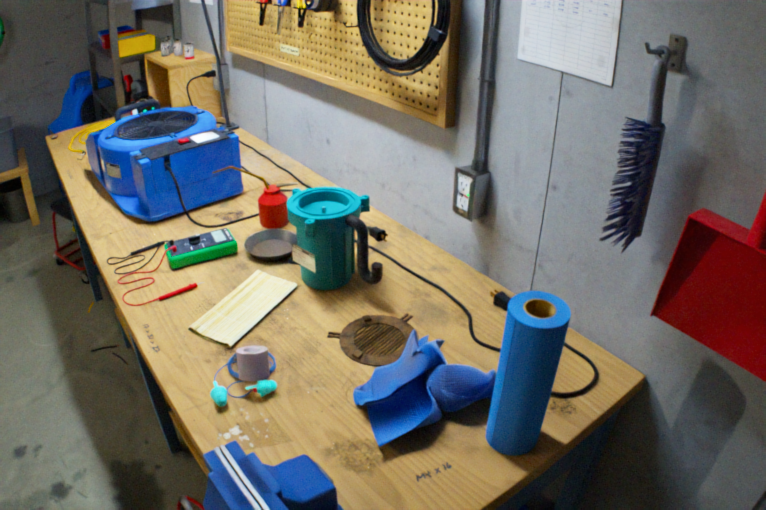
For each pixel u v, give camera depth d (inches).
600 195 40.02
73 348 92.51
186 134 62.69
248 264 53.15
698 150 32.56
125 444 75.28
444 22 42.94
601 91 37.03
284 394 38.89
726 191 31.79
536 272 47.62
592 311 43.90
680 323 35.18
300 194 49.06
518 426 33.18
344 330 45.04
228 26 78.33
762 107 28.01
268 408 37.63
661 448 41.57
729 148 30.72
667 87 32.86
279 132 77.12
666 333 38.65
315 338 44.30
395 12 49.65
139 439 76.48
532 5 38.82
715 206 32.75
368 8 50.16
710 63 29.82
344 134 64.32
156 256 53.87
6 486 64.26
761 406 33.18
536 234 46.29
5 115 131.24
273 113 76.91
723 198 32.11
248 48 75.18
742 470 35.39
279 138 77.66
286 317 46.45
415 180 56.75
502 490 32.27
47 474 67.92
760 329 30.27
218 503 26.16
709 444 37.56
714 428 36.91
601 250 41.46
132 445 75.31
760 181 29.63
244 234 58.03
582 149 40.01
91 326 98.35
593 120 38.40
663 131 32.55
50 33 130.27
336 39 58.02
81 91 127.05
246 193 66.45
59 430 75.61
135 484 69.29
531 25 39.59
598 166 39.36
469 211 49.01
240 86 83.23
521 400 32.06
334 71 60.19
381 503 31.38
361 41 54.79
